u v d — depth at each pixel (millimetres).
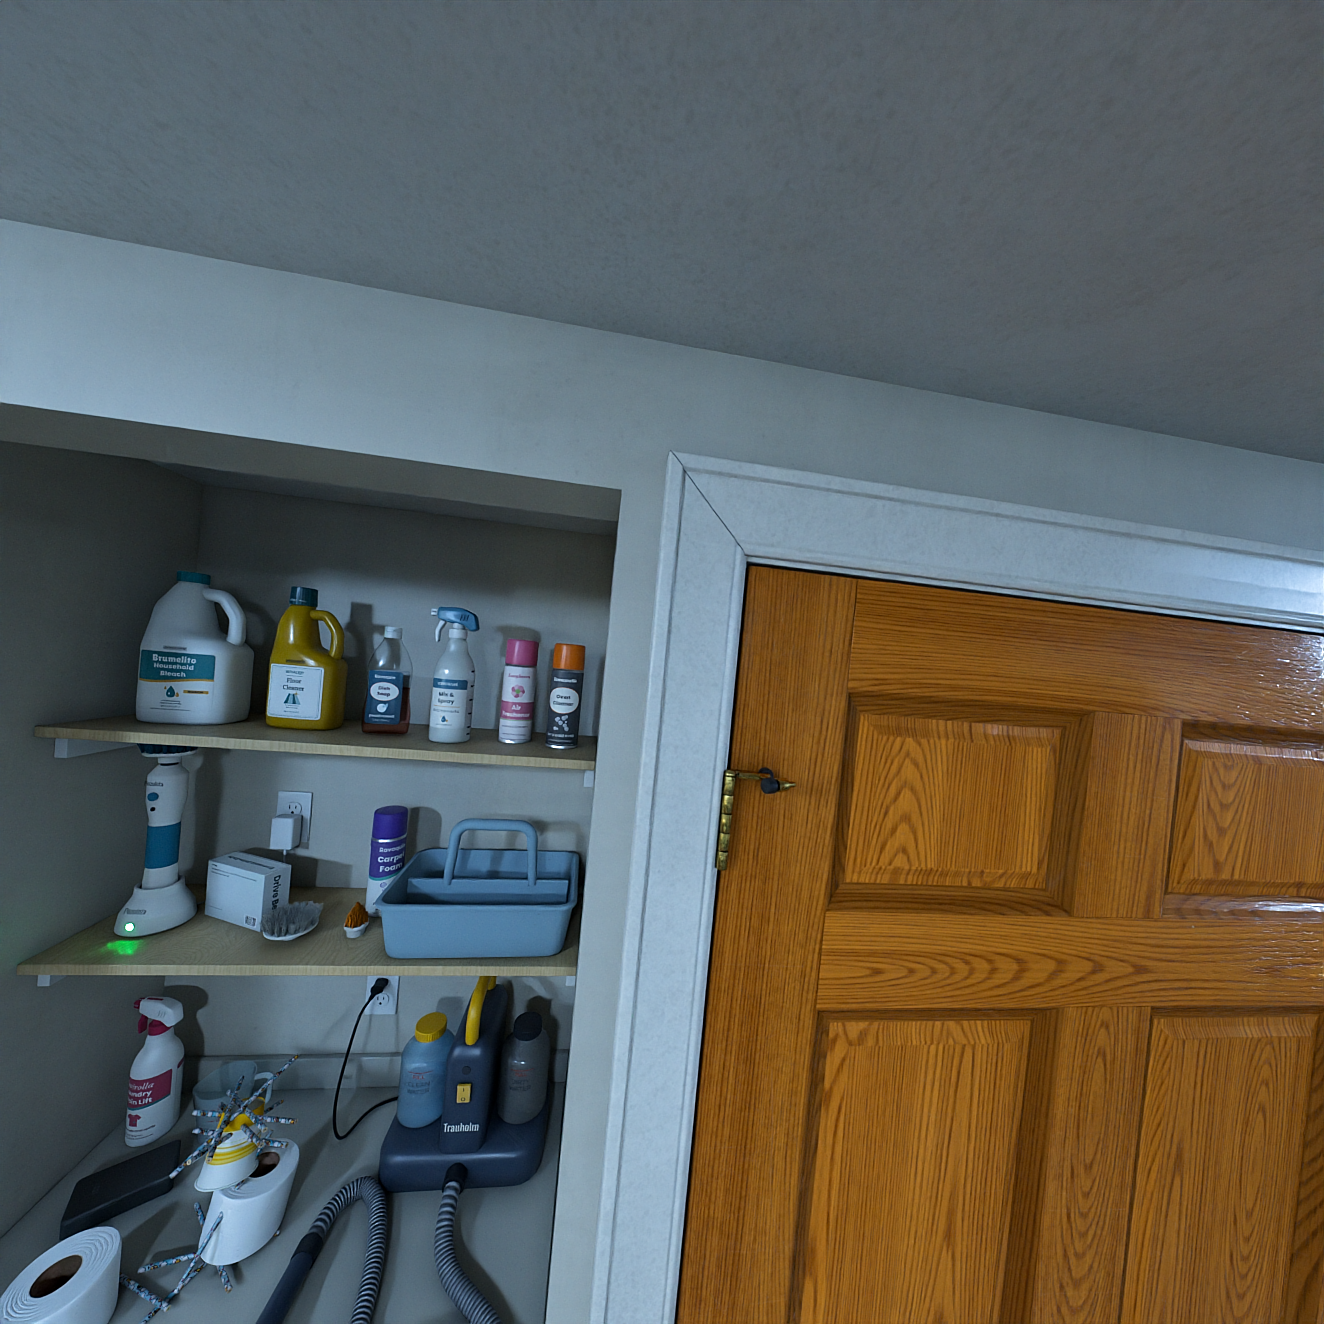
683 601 413
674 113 245
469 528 1066
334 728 916
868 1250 478
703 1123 444
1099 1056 500
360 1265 756
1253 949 523
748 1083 448
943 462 458
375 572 1042
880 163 259
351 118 261
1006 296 338
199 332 371
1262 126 227
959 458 460
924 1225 486
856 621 451
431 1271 757
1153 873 503
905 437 452
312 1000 1049
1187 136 234
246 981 1030
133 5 221
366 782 1051
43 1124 798
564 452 410
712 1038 443
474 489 454
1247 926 521
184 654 826
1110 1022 501
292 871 1036
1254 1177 541
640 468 419
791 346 410
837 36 209
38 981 768
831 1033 472
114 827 872
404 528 1048
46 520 725
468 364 398
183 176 305
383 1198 828
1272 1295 549
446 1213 794
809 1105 463
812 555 432
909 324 373
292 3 215
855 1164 474
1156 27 198
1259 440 485
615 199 293
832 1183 472
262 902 869
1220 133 232
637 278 352
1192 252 293
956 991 476
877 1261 480
